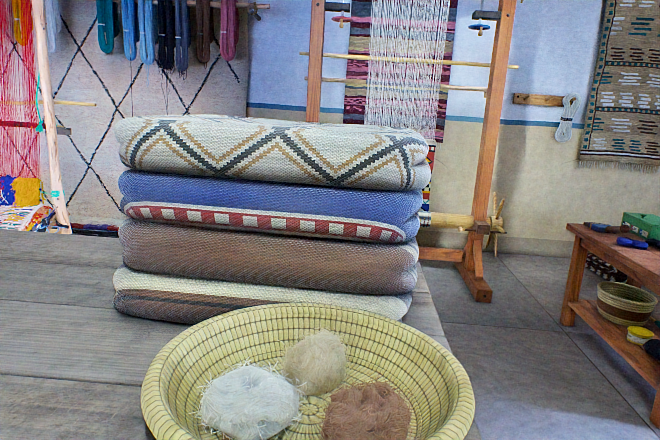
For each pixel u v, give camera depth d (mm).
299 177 518
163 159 526
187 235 545
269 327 507
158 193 537
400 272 531
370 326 505
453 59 3283
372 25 3233
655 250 1924
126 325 563
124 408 416
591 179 3414
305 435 385
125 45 3154
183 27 3112
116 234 3385
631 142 3304
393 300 545
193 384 420
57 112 3465
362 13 3225
